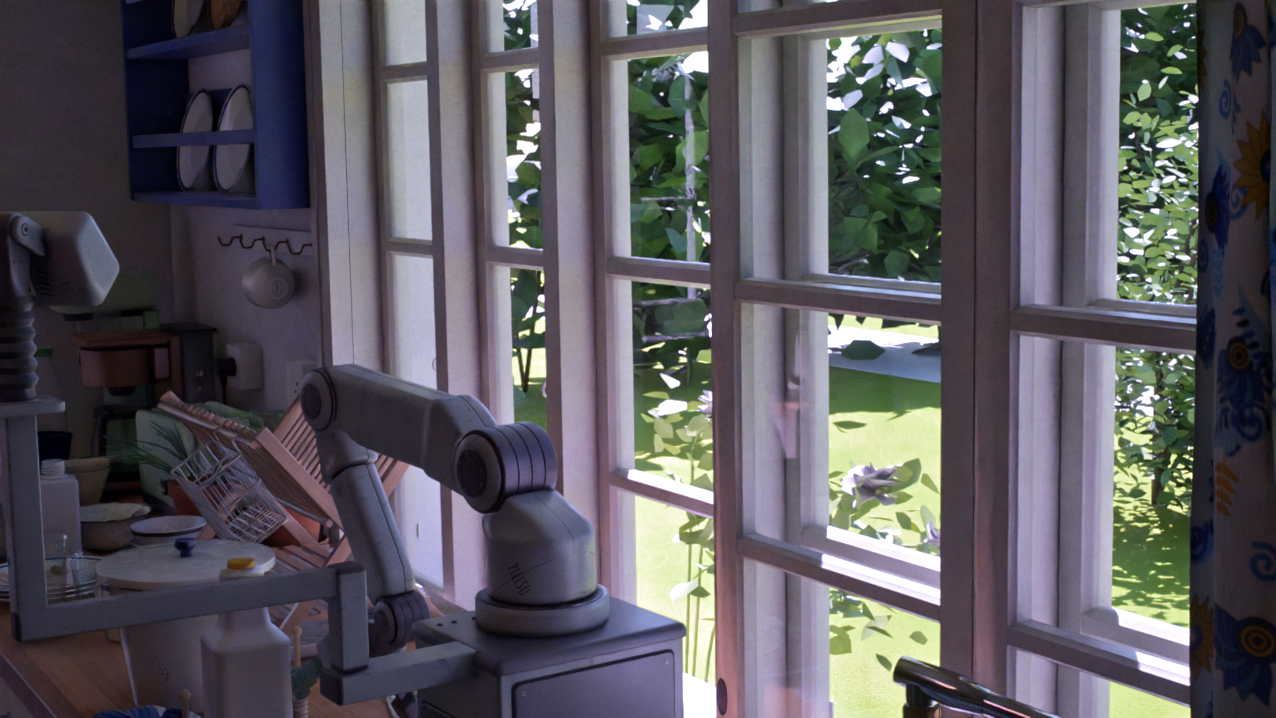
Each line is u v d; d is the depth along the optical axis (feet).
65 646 7.567
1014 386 4.873
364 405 5.689
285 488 7.689
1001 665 4.990
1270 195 3.917
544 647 4.883
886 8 5.206
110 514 9.625
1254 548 3.818
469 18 8.233
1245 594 3.841
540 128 7.350
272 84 9.286
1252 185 3.787
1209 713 4.022
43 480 8.934
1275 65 3.892
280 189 9.364
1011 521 4.921
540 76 7.315
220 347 11.467
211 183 11.363
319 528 9.214
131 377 10.821
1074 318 4.642
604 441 7.436
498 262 8.182
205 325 11.195
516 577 5.014
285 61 9.312
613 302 7.327
